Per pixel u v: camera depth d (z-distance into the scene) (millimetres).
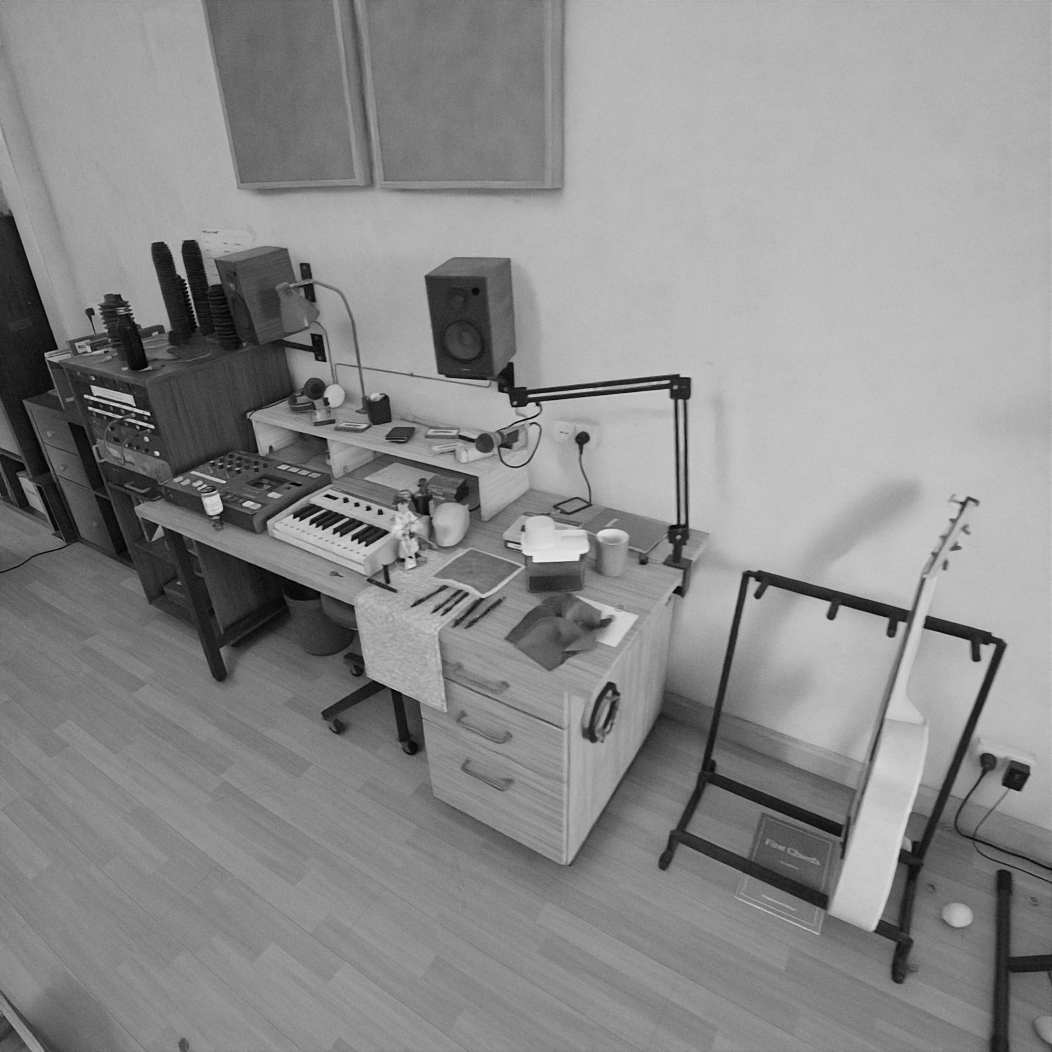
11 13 2483
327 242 2134
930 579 1409
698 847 1702
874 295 1391
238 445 2356
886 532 1594
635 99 1469
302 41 1778
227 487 2003
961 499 1472
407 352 2158
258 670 2485
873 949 1548
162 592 2809
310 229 2149
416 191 1876
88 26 2286
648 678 1916
